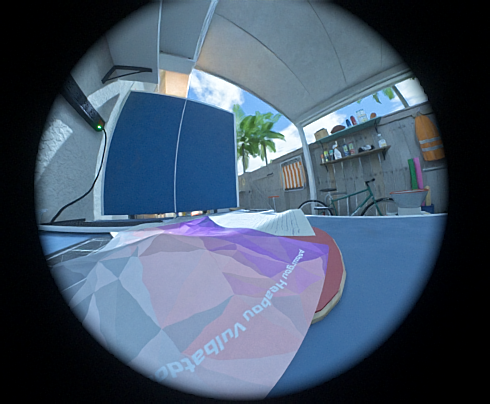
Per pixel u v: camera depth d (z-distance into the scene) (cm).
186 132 48.0
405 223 5.3
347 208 117.5
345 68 52.8
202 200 51.2
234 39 47.6
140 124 34.1
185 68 42.0
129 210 31.3
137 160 34.3
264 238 11.2
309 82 90.2
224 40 47.8
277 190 249.0
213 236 11.2
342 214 123.8
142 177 35.6
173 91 96.5
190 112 49.1
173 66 37.9
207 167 54.0
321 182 156.5
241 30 39.0
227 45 53.3
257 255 7.5
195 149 50.7
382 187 73.6
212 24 31.2
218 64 73.7
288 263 6.3
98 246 6.5
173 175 43.9
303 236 10.5
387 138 60.0
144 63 18.5
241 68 81.2
